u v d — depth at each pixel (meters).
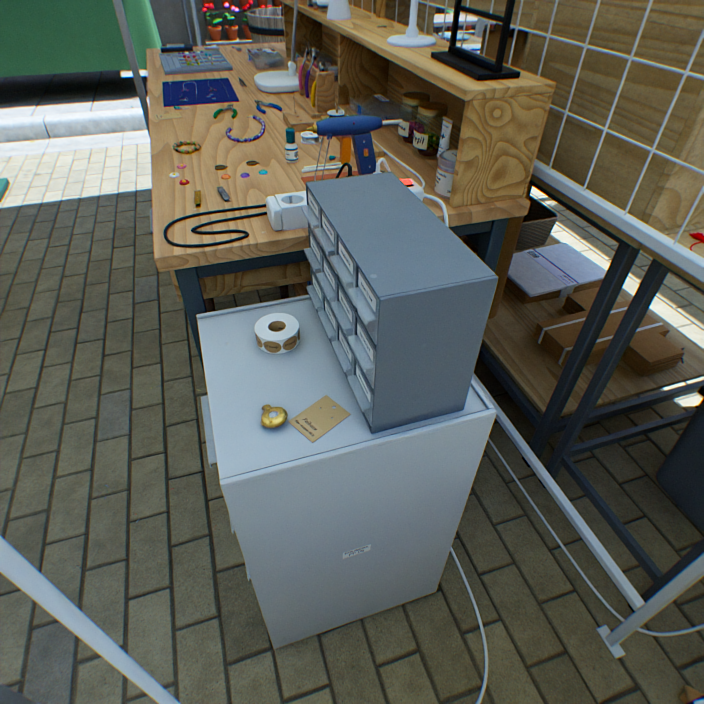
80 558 1.139
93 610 1.054
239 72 1.695
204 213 0.852
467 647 1.008
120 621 1.037
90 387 1.562
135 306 1.898
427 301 0.493
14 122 3.274
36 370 1.620
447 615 1.050
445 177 0.888
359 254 0.535
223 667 0.974
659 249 0.700
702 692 0.947
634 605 0.905
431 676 0.968
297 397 0.667
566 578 1.112
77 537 1.178
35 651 0.993
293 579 0.789
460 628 1.035
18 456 1.357
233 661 0.986
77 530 1.192
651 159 0.768
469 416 0.636
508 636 1.021
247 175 0.985
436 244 0.553
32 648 0.997
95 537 1.179
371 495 0.685
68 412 1.482
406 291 0.481
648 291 0.851
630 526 1.209
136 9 3.398
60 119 3.343
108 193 2.695
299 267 0.900
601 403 1.297
